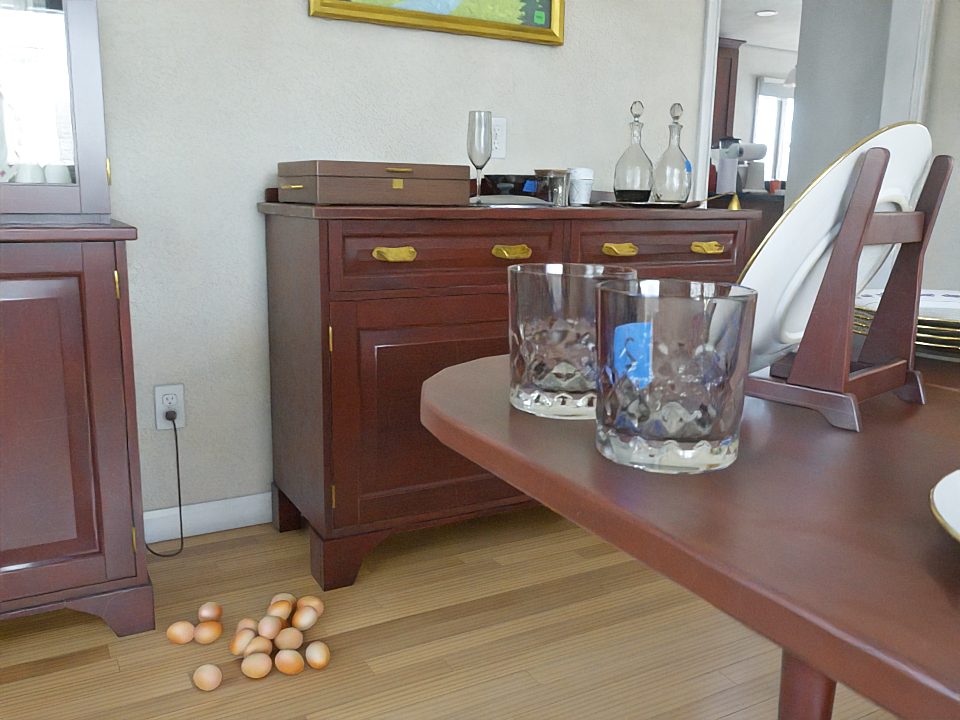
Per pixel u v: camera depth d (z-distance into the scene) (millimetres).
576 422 516
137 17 1888
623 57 2553
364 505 1890
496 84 2358
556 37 2394
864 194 485
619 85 2564
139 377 2030
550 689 1516
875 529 358
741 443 478
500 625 1737
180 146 1981
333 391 1803
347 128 2171
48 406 1534
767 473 427
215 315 2092
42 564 1579
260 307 2144
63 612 1756
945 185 552
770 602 301
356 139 2188
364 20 2116
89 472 1596
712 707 1472
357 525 1892
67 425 1556
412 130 2260
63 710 1429
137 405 2039
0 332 1475
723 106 8072
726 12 7041
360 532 1897
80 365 1554
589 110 2527
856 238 491
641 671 1579
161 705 1448
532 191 2237
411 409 1906
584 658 1619
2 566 1551
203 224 2039
